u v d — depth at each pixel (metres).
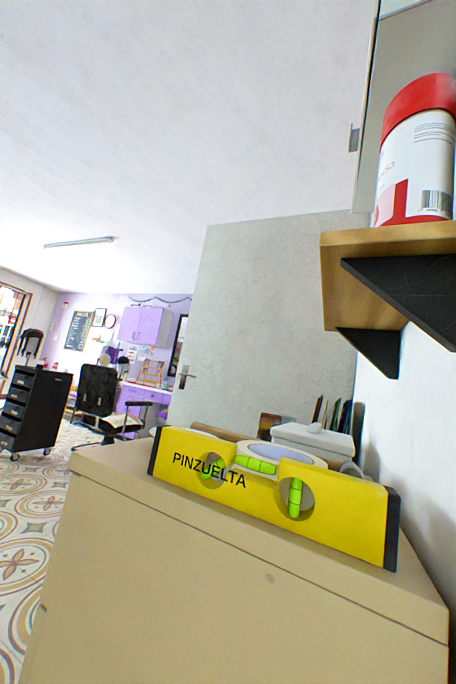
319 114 1.181
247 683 0.179
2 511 1.520
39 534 1.384
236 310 1.453
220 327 1.471
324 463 0.289
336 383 1.166
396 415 0.392
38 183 2.021
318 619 0.171
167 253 2.796
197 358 1.486
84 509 0.268
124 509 0.249
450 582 0.191
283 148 1.374
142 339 3.818
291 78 1.066
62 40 1.078
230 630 0.190
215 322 1.491
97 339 4.539
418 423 0.295
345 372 1.161
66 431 3.389
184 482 0.247
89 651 0.231
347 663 0.161
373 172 0.428
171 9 0.929
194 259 2.822
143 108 1.297
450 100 0.232
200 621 0.200
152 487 0.242
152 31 0.998
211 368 1.436
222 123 1.301
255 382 1.317
